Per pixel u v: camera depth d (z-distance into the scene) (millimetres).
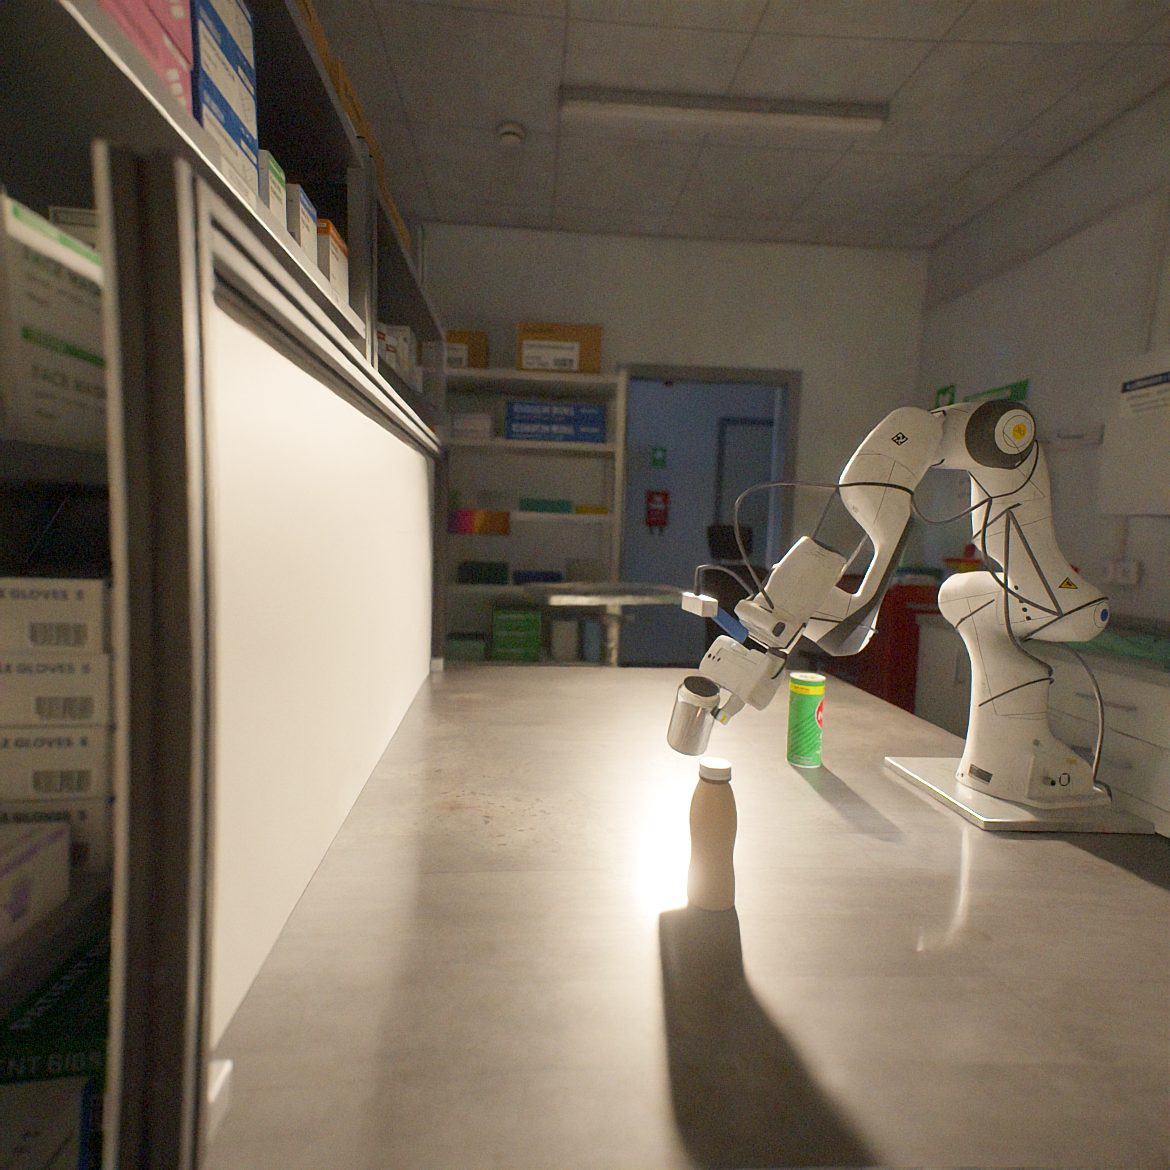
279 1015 639
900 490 1060
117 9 625
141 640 438
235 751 614
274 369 687
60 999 718
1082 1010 692
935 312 3652
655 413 5310
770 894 863
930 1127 550
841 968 728
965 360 3389
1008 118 2606
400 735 1435
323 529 870
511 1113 542
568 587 3022
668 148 2803
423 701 1705
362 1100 552
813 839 1018
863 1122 549
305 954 723
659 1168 504
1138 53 2297
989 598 1188
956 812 1142
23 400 502
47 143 706
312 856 869
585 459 3693
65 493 909
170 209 420
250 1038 613
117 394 426
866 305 3729
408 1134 524
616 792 1165
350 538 1013
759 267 3674
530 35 2208
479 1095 557
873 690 3040
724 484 5384
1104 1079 611
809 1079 586
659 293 3649
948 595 1258
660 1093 564
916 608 2855
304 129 1229
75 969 762
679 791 1179
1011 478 1114
